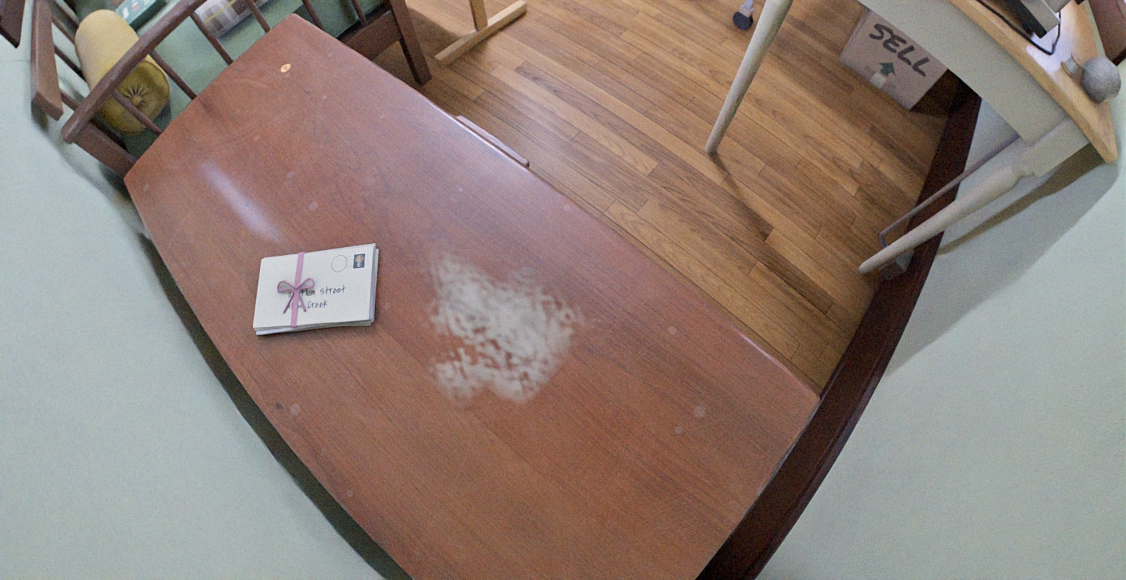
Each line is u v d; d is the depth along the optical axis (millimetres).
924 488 490
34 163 377
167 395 403
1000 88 475
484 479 445
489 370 478
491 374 476
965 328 621
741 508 435
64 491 186
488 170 546
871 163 1176
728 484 443
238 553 314
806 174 1157
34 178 363
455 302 499
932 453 521
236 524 345
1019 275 536
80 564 158
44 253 320
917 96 1180
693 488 442
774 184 1145
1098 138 349
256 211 535
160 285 578
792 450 930
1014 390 427
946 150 1129
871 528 536
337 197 538
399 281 506
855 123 1219
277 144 566
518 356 482
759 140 1186
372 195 538
